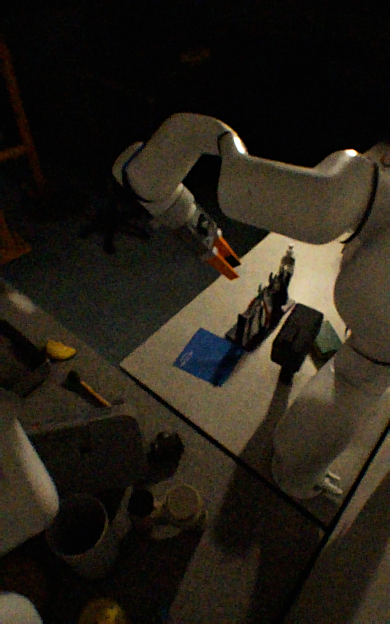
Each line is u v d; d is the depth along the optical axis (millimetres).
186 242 768
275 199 497
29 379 1028
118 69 2611
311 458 633
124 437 740
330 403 571
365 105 4191
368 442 979
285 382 1079
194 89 4718
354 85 4390
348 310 484
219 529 851
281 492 909
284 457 686
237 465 940
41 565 745
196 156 644
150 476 922
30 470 428
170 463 942
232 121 3571
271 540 839
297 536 844
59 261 2755
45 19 3480
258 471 932
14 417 420
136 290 2583
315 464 642
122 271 2696
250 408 1036
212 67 2651
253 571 802
